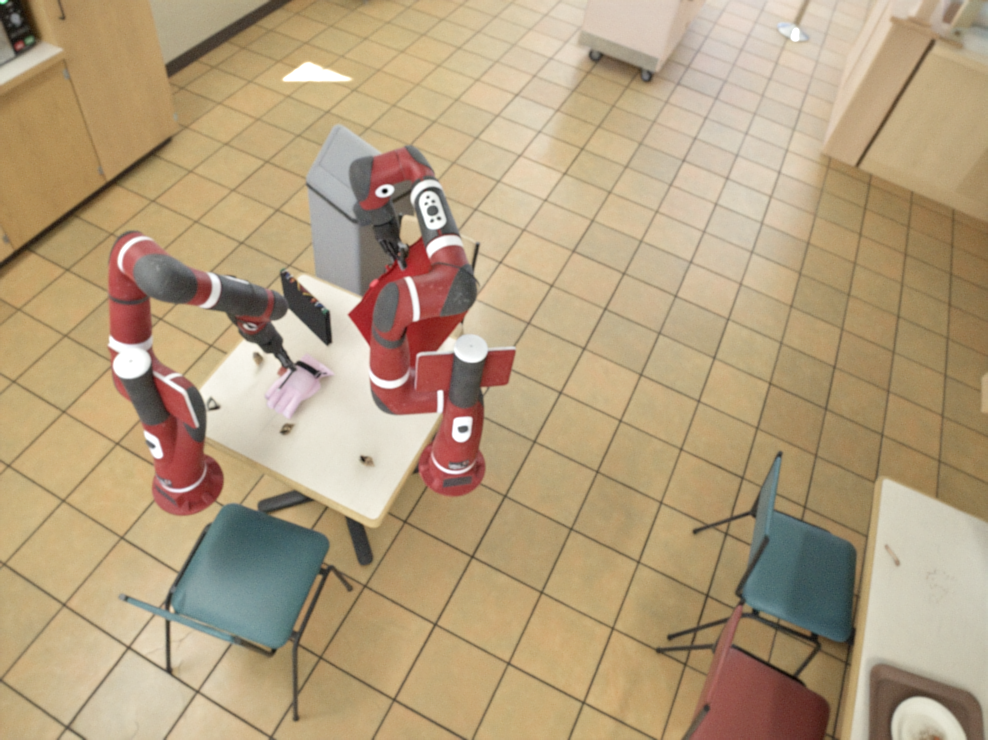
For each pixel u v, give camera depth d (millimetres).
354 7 5370
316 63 4829
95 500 2771
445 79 4896
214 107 4399
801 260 4219
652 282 3929
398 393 1907
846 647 2799
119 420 3000
